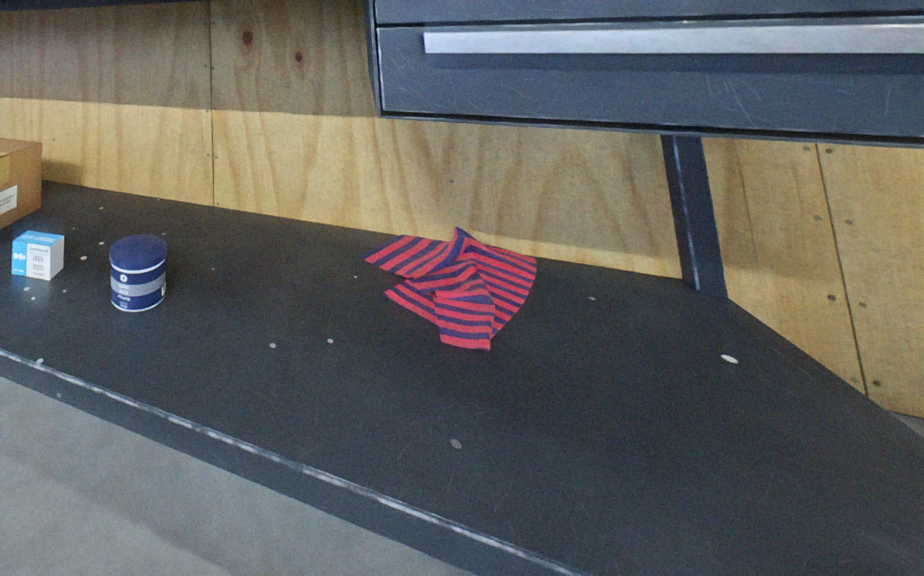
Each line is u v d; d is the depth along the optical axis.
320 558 0.503
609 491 0.404
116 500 0.570
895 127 0.308
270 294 0.721
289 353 0.586
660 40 0.339
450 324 0.636
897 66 0.310
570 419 0.480
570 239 0.854
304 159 1.076
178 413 0.495
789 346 0.588
